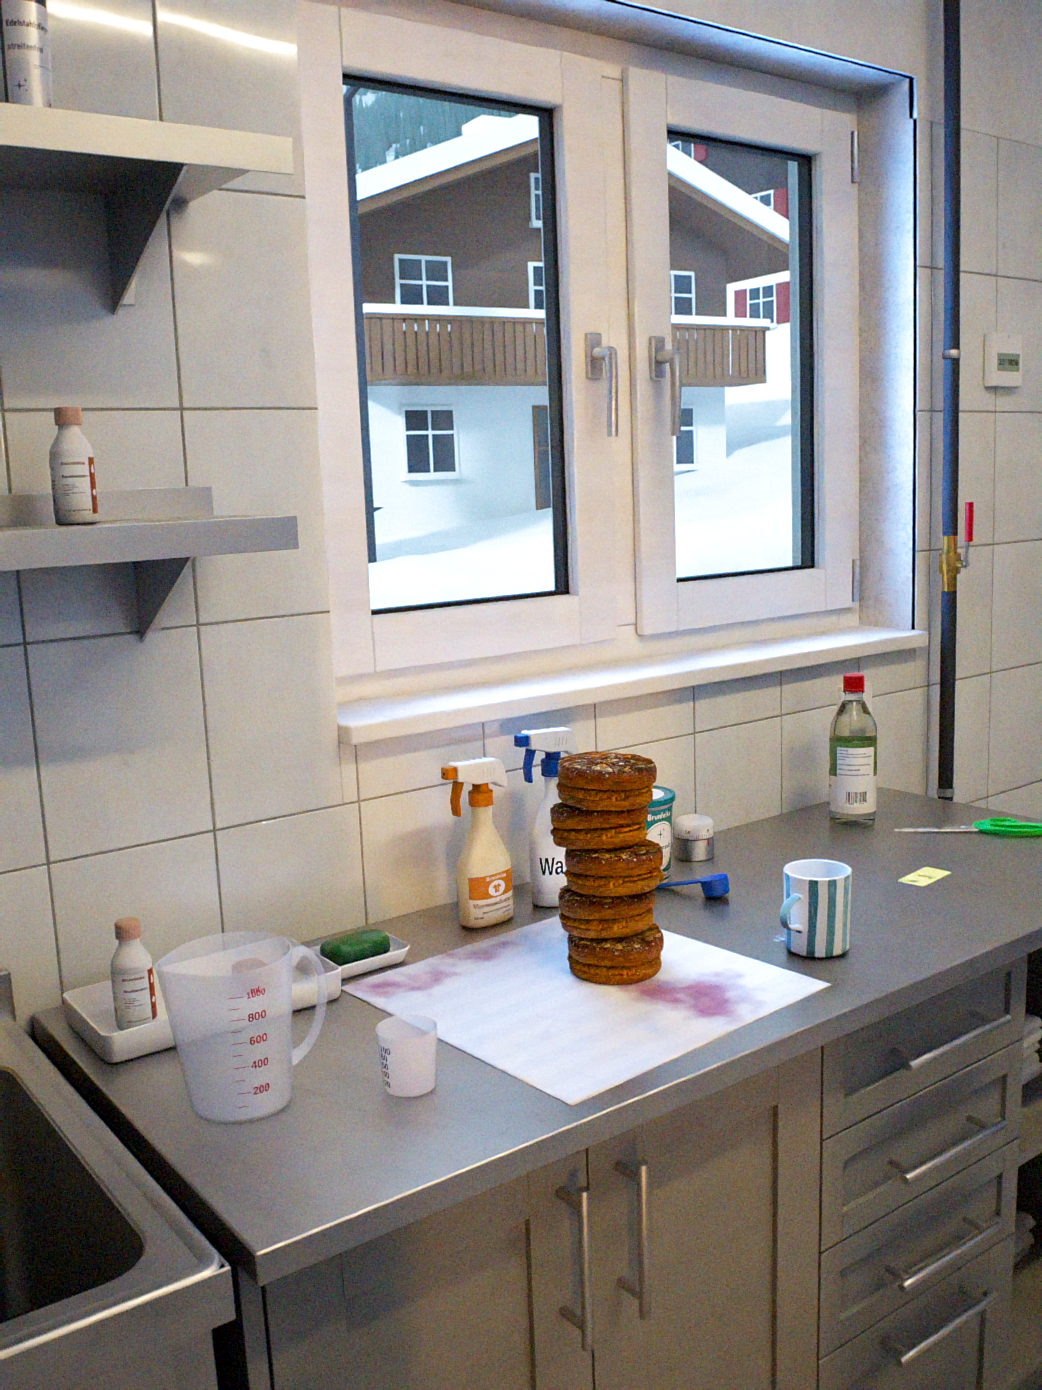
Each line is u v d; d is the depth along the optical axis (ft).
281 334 5.047
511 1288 3.915
